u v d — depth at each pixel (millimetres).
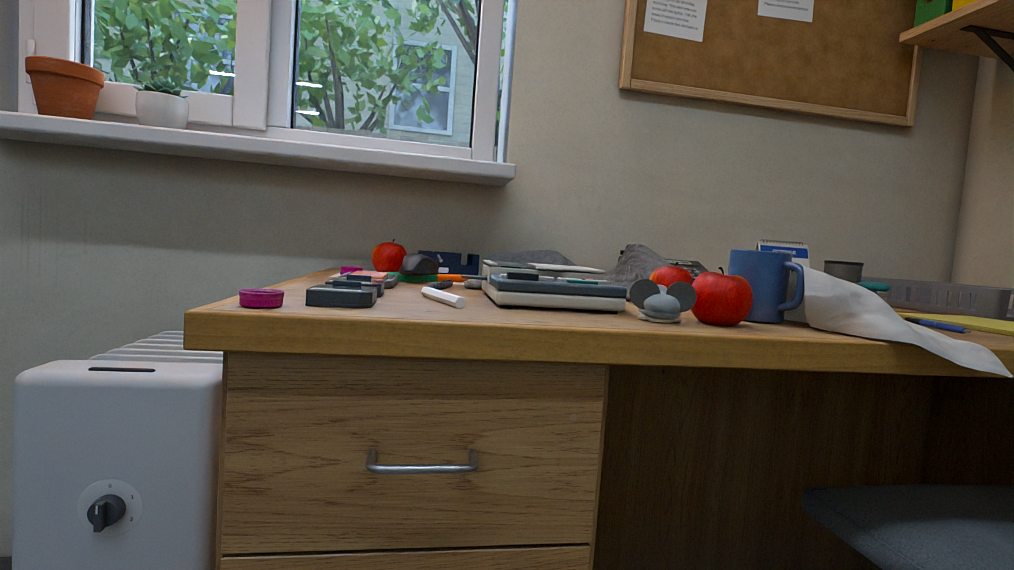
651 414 1275
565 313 651
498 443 548
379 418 524
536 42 1195
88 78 945
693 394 1291
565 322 573
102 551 675
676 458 1297
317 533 522
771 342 573
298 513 518
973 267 1388
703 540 1328
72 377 657
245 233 1118
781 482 1356
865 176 1374
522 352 524
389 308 578
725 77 1266
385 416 525
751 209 1323
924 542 702
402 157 1007
